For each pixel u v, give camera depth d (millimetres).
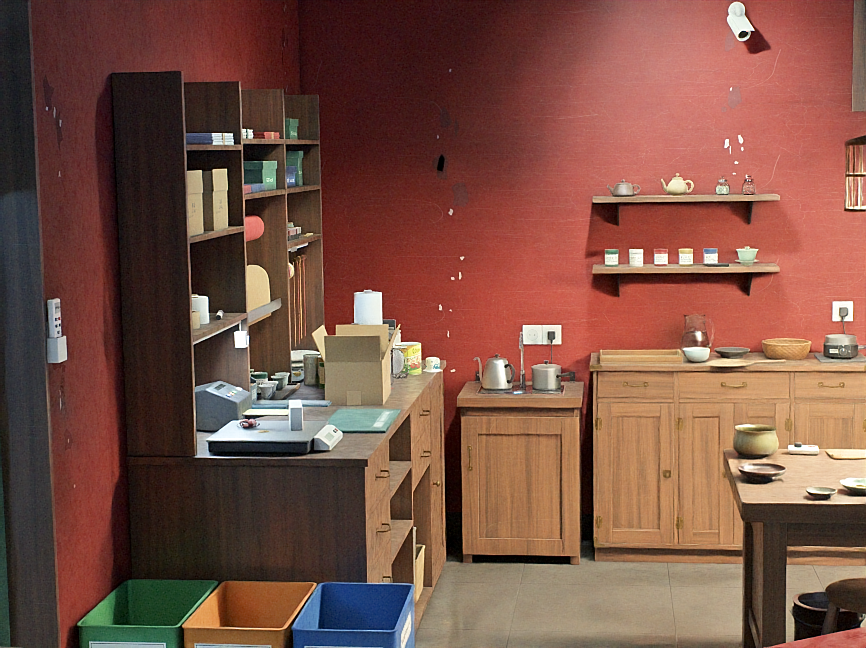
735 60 6447
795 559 6313
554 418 6280
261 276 5346
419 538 5755
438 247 6691
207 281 4872
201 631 3826
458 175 6643
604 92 6527
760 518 4378
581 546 6658
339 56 6642
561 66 6535
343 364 5072
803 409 6205
